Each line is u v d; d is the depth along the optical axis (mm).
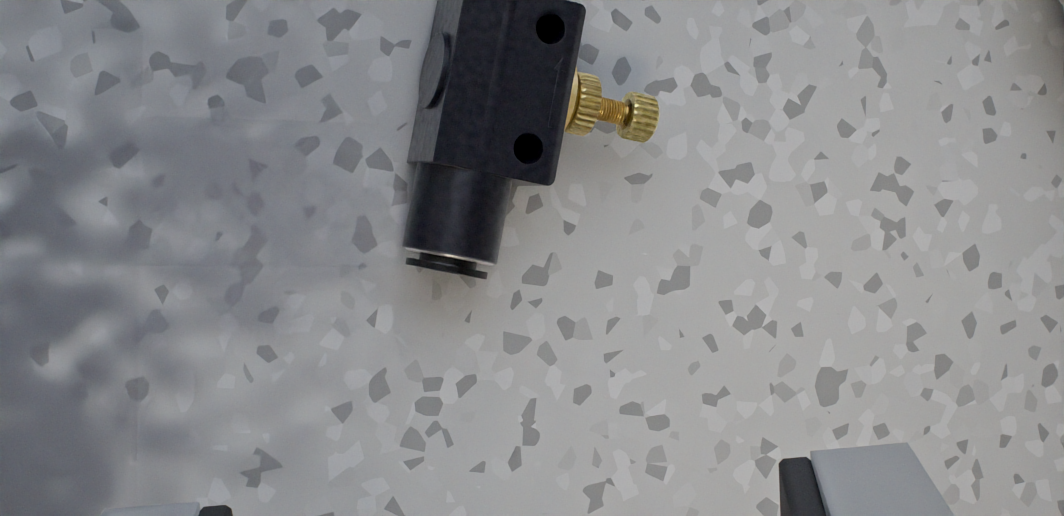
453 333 191
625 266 197
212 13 180
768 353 204
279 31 183
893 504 101
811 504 104
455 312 191
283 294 184
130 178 178
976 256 213
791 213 204
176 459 181
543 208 194
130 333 178
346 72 185
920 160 210
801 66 204
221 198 181
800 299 205
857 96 207
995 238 214
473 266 183
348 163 186
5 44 173
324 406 186
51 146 175
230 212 182
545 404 195
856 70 207
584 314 196
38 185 175
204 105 180
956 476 214
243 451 183
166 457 180
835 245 207
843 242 207
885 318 209
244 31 182
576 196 195
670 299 199
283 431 185
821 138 205
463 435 192
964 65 212
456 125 179
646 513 199
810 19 204
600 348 197
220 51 181
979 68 213
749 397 203
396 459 189
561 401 195
